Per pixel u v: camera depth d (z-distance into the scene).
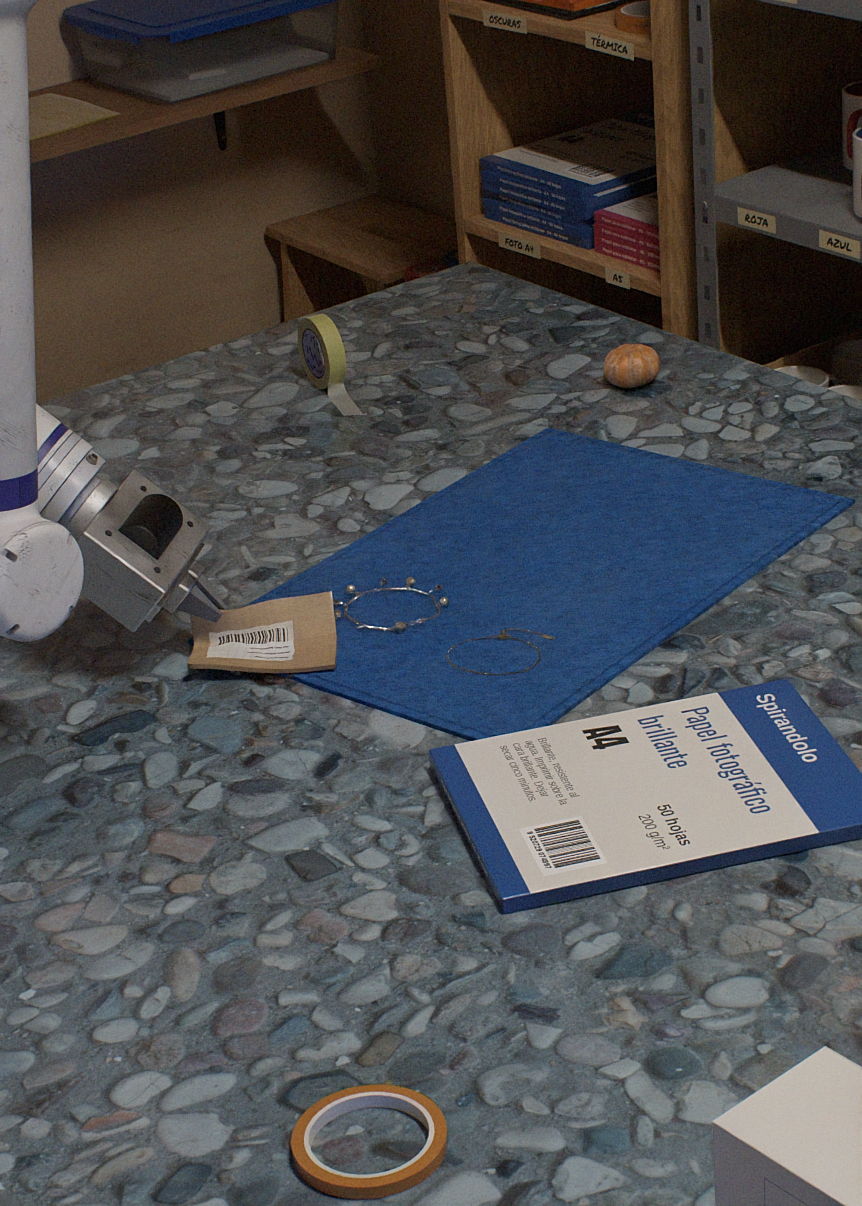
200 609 2.094
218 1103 1.565
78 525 2.058
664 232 3.021
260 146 4.073
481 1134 1.518
